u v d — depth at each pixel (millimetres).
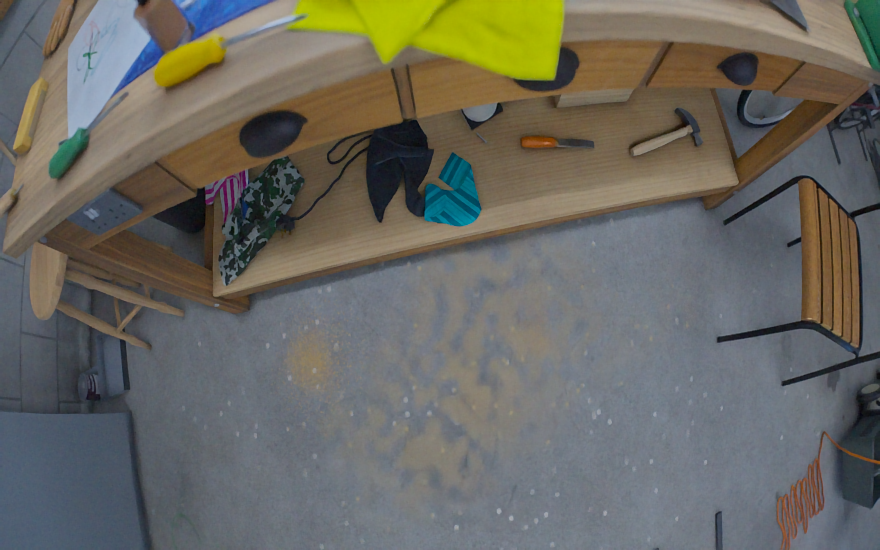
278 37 294
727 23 304
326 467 1073
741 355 1119
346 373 1123
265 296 1164
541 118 1016
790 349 1116
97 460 793
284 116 389
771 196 924
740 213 1095
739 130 1279
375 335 1143
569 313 1152
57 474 585
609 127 1014
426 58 325
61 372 905
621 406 1101
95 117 292
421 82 409
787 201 1226
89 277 709
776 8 315
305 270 945
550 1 293
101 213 385
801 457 1035
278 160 997
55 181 279
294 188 967
